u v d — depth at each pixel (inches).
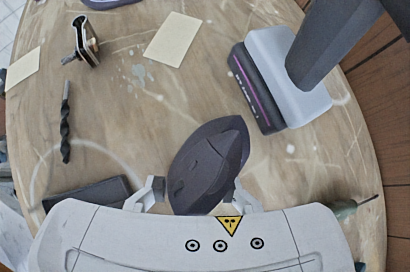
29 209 4.73
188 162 5.19
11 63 6.49
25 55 6.77
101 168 6.26
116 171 6.36
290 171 7.48
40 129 6.08
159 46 8.21
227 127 6.49
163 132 7.14
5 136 30.62
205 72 8.21
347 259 2.15
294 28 10.28
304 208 3.91
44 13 7.86
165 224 3.47
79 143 6.35
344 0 2.65
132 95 7.36
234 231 3.39
